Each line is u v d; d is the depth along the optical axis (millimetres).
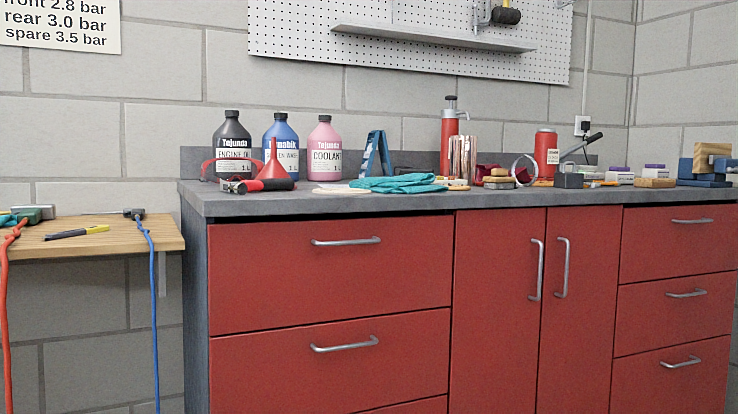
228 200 979
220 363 1020
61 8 1367
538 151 1708
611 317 1479
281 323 1064
